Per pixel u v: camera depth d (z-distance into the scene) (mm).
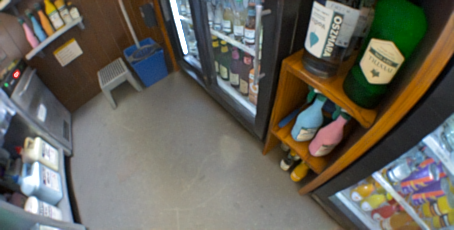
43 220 389
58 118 922
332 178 508
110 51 1182
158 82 1307
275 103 554
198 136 984
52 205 574
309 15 387
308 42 341
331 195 533
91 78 1193
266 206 733
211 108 1102
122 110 1158
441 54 107
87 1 795
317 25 290
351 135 531
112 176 852
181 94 1200
